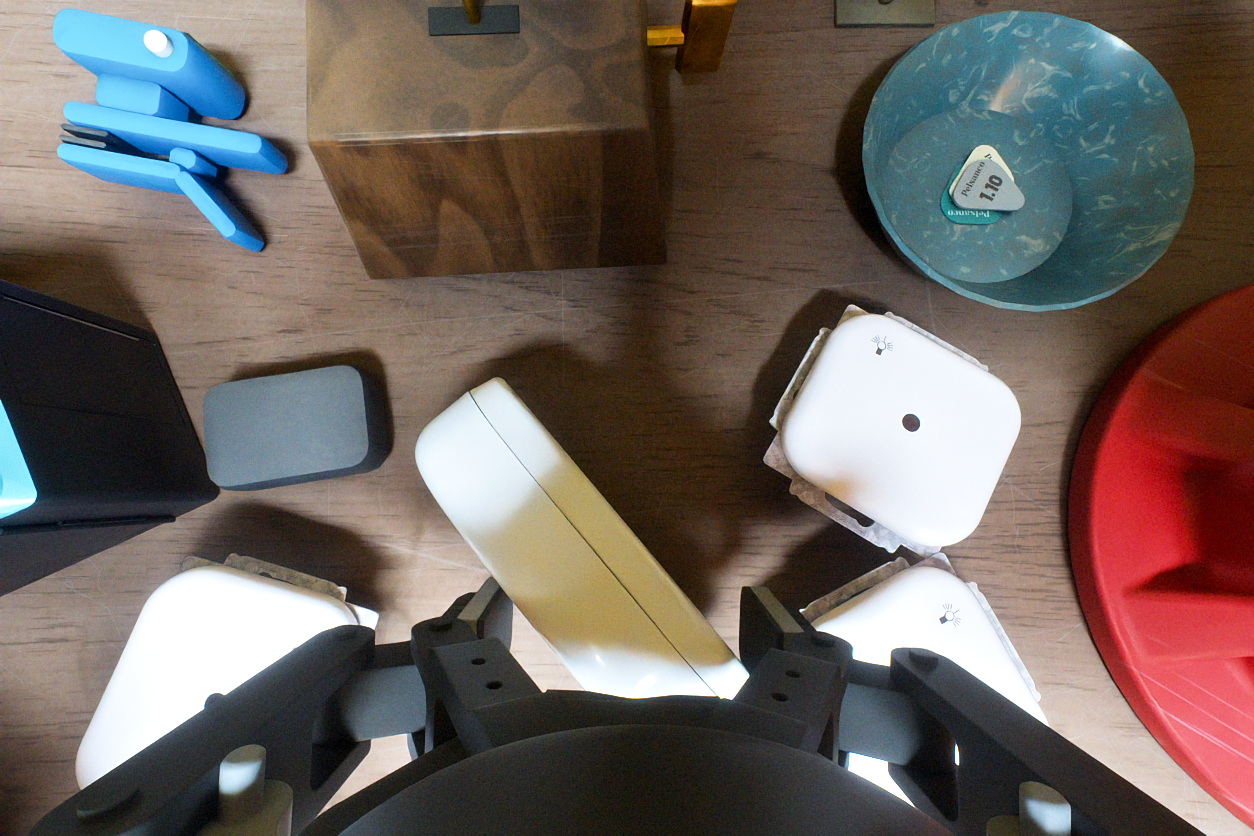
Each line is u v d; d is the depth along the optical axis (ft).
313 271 0.700
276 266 0.701
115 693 0.505
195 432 0.671
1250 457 0.593
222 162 0.685
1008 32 0.664
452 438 0.479
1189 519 0.631
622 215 0.585
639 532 0.660
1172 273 0.710
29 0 0.745
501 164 0.506
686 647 0.443
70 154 0.647
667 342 0.692
